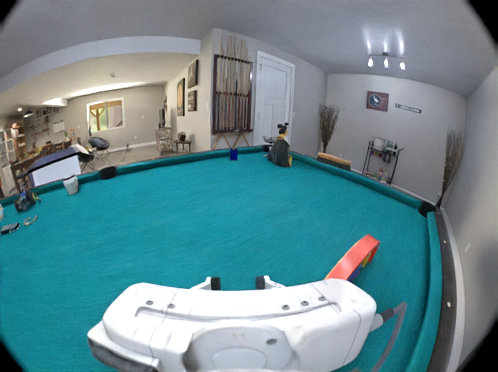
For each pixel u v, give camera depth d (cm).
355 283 25.1
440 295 10.6
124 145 511.2
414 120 185.2
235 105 220.4
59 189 53.8
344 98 305.9
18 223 20.5
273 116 273.3
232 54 190.8
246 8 115.5
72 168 97.4
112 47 128.8
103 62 145.9
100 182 65.7
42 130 262.2
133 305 8.0
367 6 61.7
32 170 58.7
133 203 51.2
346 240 37.8
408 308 14.9
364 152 299.4
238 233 41.6
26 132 213.8
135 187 63.1
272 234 41.5
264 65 225.3
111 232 35.9
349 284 10.1
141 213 46.3
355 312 6.0
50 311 9.2
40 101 149.1
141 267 28.0
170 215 46.9
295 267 31.2
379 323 5.9
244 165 95.6
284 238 40.0
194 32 168.8
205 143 240.1
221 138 232.7
